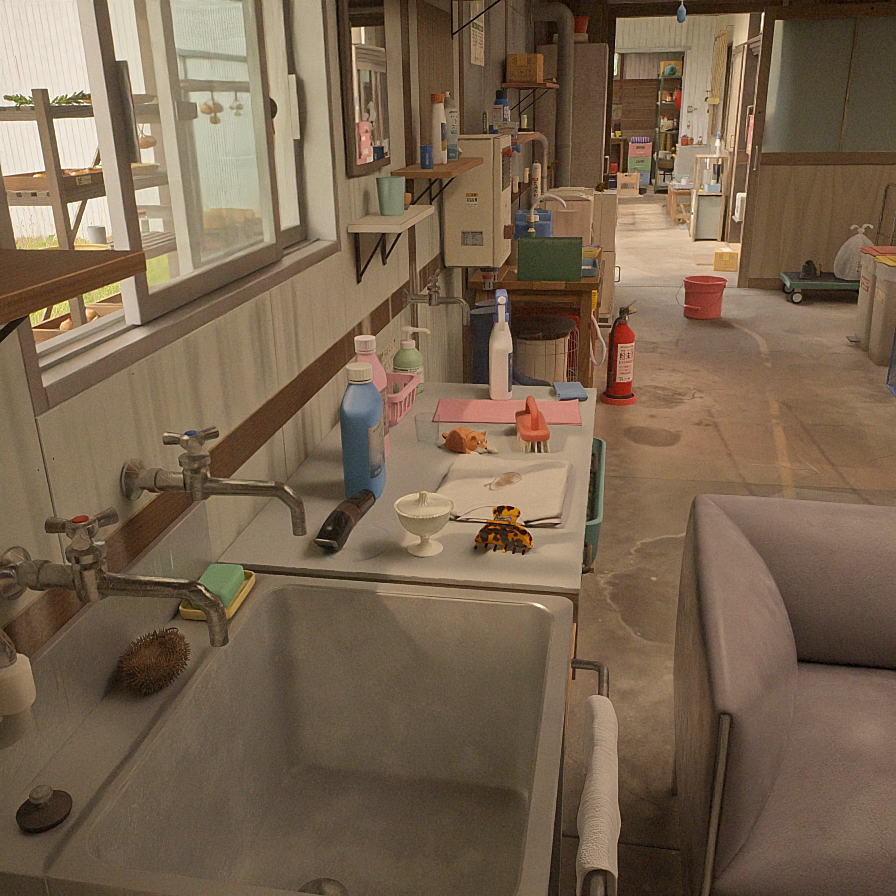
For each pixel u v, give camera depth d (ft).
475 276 11.891
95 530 2.800
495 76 13.555
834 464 12.237
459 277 11.238
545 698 3.373
